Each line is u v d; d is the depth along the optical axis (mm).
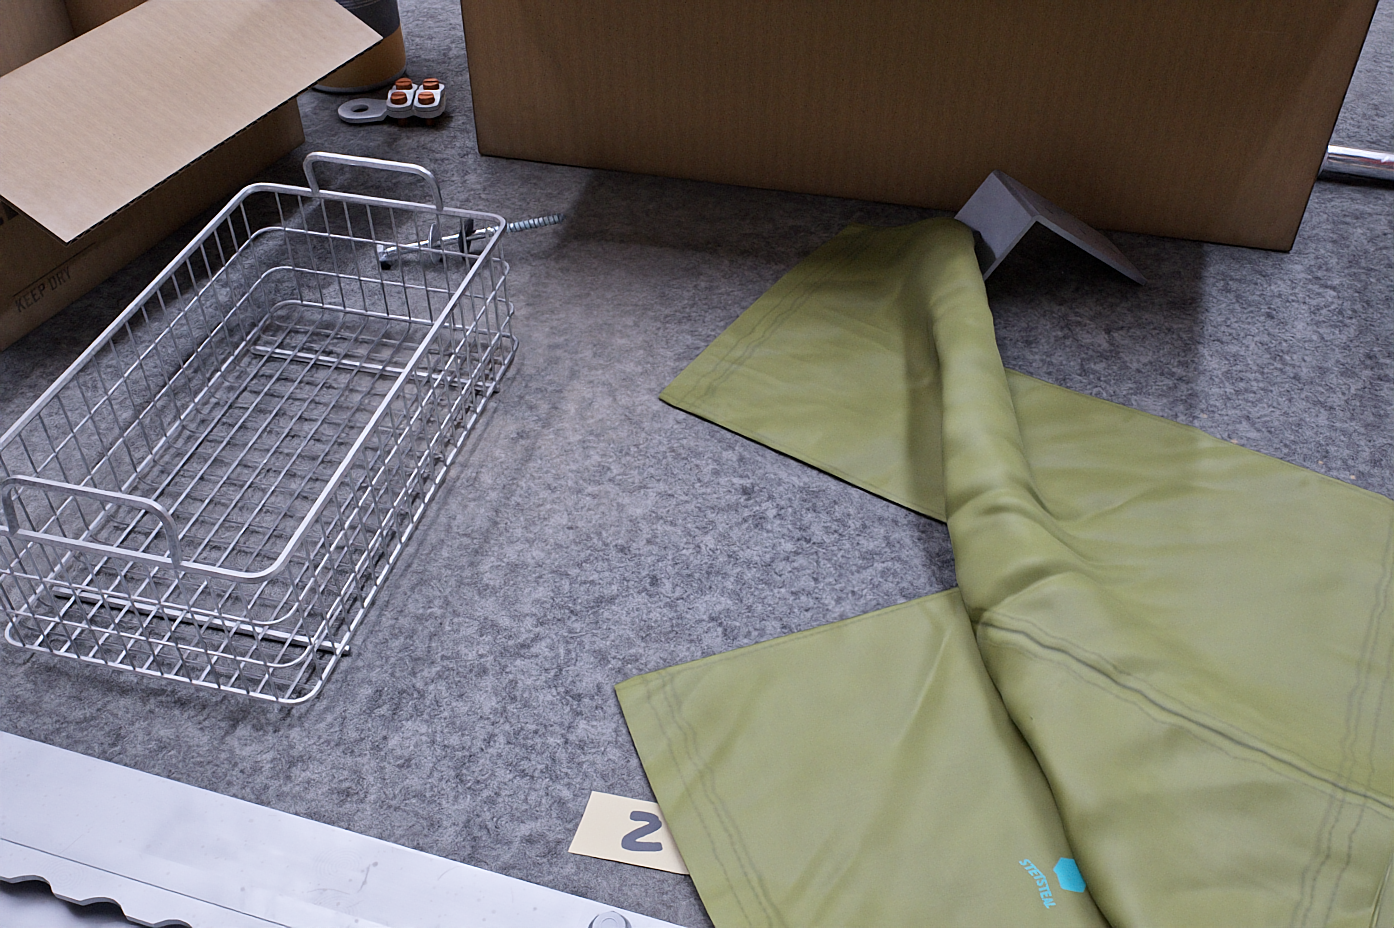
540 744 469
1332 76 635
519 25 714
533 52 723
